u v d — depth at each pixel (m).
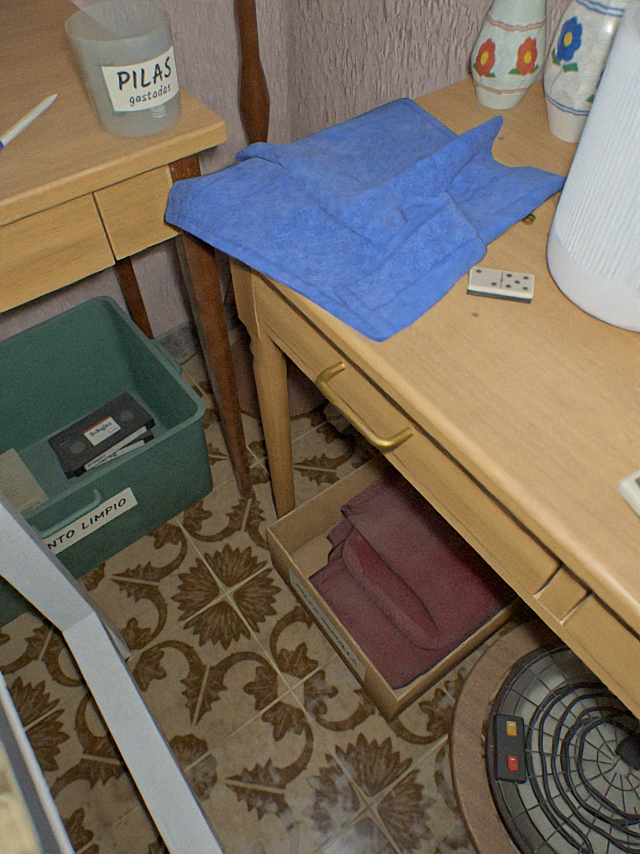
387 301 0.463
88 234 0.613
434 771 0.918
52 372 1.200
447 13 0.782
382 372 0.441
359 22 0.916
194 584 1.098
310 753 0.935
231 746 0.942
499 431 0.405
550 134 0.628
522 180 0.548
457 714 0.919
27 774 0.224
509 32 0.597
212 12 0.980
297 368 1.344
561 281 0.458
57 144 0.571
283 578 1.087
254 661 1.017
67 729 0.959
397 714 0.943
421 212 0.482
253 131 0.922
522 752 0.853
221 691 0.990
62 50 0.692
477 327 0.463
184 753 0.937
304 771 0.921
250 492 1.184
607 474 0.385
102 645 0.815
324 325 0.479
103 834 0.877
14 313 1.116
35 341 1.135
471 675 0.952
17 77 0.654
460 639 0.993
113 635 0.923
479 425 0.409
